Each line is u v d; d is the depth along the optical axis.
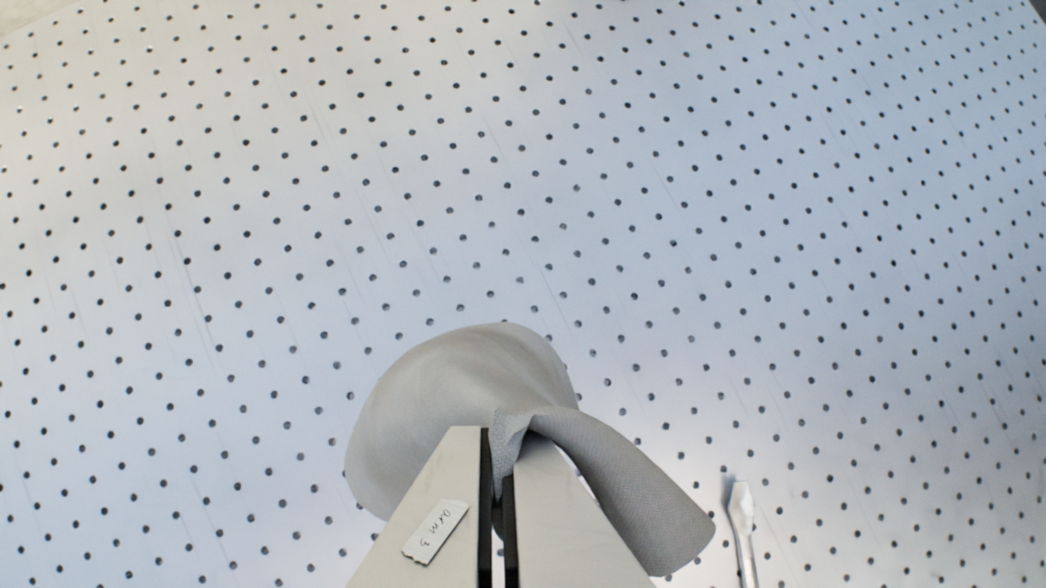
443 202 0.449
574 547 0.078
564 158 0.466
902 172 0.495
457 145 0.460
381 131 0.457
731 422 0.434
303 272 0.428
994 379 0.462
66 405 0.391
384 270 0.434
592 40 0.492
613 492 0.102
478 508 0.087
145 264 0.418
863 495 0.431
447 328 0.429
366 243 0.437
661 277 0.453
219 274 0.422
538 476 0.093
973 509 0.436
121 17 0.459
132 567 0.373
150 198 0.429
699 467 0.425
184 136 0.442
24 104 0.435
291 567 0.385
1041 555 0.433
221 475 0.393
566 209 0.457
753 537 0.417
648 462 0.112
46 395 0.391
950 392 0.455
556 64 0.484
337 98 0.460
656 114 0.482
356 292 0.429
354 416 0.410
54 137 0.431
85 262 0.414
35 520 0.372
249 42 0.463
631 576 0.073
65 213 0.420
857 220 0.480
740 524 0.409
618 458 0.104
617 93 0.483
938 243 0.483
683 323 0.446
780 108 0.495
